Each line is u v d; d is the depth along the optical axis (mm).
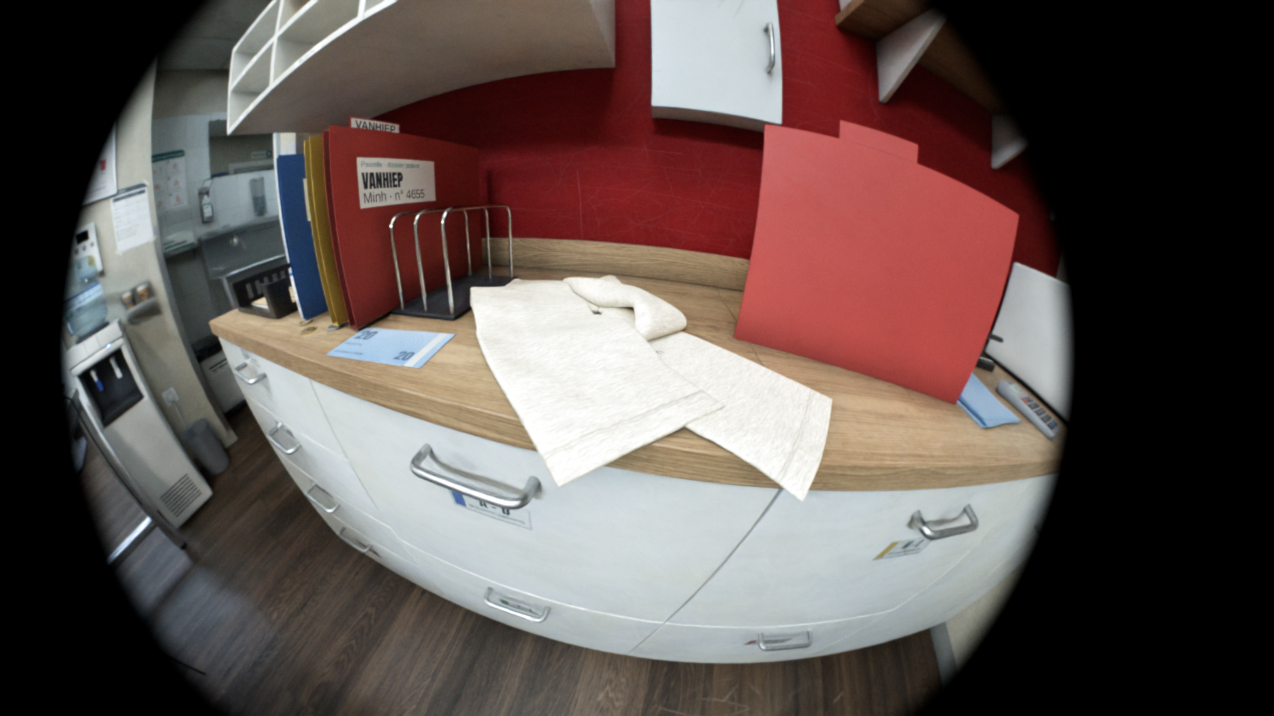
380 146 283
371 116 527
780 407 200
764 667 475
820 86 302
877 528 172
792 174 220
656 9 282
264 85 299
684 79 334
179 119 561
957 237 134
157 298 617
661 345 291
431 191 399
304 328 330
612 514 238
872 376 240
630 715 427
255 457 1063
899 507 156
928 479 127
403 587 730
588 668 560
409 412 235
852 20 182
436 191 410
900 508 156
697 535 226
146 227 476
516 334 308
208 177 960
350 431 314
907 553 174
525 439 207
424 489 315
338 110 429
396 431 274
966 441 129
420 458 250
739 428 182
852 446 159
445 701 435
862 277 217
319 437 368
